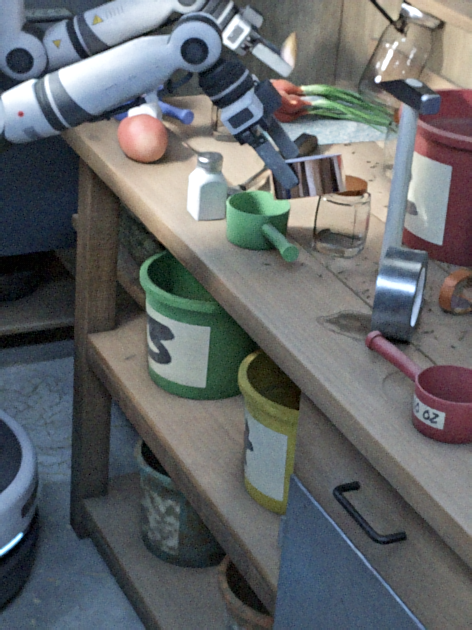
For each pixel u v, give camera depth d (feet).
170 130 8.229
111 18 8.213
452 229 6.776
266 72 10.608
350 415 5.599
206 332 8.063
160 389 8.383
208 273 6.662
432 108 6.155
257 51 8.226
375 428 5.500
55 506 9.946
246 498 7.469
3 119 6.311
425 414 5.424
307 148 7.963
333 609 6.183
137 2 8.182
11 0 8.156
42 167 10.729
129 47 6.178
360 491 5.815
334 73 9.703
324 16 9.718
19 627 8.806
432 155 6.670
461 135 7.235
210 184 7.026
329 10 9.646
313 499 6.230
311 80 10.005
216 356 8.156
